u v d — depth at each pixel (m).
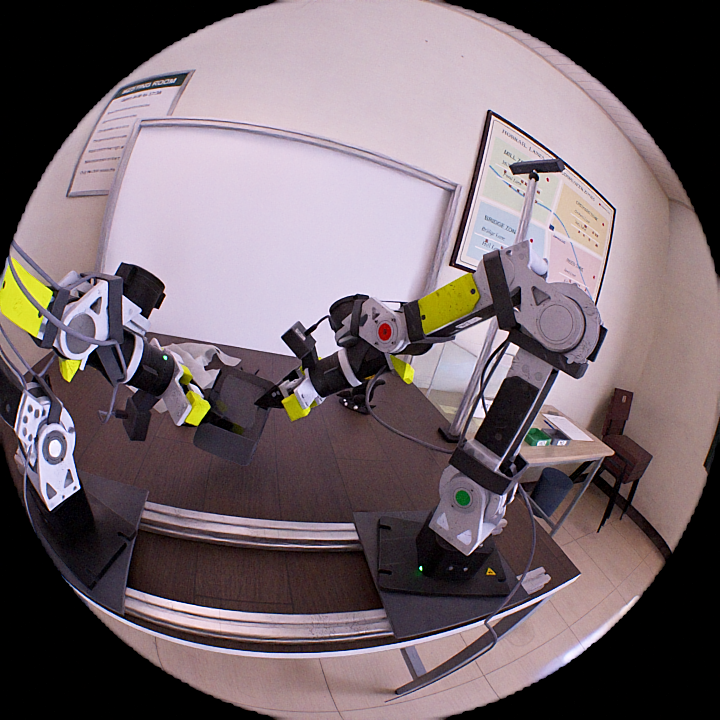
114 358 0.271
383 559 0.351
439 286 1.391
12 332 0.866
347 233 0.990
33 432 0.158
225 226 0.888
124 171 0.710
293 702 0.535
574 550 1.537
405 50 0.939
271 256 0.959
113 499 0.300
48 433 0.178
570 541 1.627
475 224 1.318
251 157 0.828
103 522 0.252
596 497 2.202
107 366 0.265
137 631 0.562
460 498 0.317
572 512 1.959
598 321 0.233
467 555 0.309
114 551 0.226
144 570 0.259
